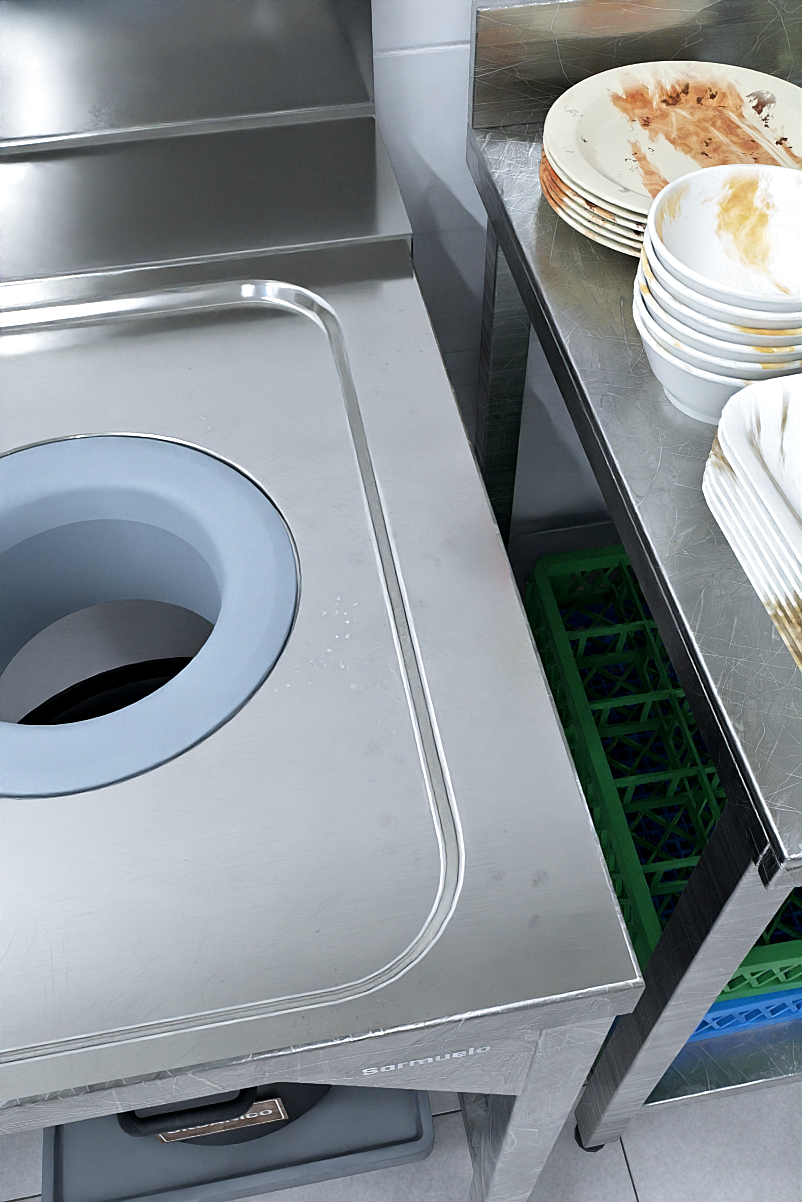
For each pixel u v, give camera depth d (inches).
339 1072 19.32
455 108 36.10
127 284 30.47
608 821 41.13
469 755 21.21
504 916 19.18
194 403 28.40
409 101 35.62
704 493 23.29
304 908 19.81
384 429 27.00
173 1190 42.07
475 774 20.95
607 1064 39.44
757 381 24.39
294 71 33.26
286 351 29.67
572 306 29.96
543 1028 19.41
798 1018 43.81
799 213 25.78
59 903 19.94
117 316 30.72
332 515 25.86
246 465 26.95
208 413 28.15
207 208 31.70
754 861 21.27
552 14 33.32
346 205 31.73
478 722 21.67
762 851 20.82
